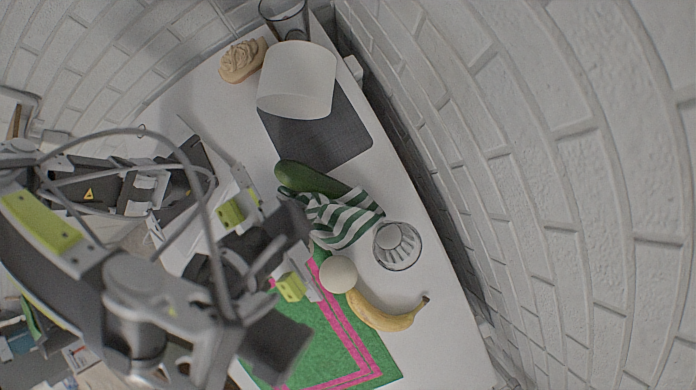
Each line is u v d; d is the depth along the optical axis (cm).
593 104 13.3
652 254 9.4
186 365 111.6
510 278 43.4
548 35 14.1
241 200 26.3
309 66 35.2
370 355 45.5
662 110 6.3
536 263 31.5
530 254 32.6
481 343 46.1
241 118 47.6
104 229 97.4
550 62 15.6
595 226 17.3
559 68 14.9
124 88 42.4
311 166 47.1
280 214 21.4
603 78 10.8
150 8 29.8
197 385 11.7
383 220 47.0
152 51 40.0
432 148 54.7
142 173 30.1
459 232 63.2
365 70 71.0
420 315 46.3
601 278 17.3
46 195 10.6
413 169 78.3
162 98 47.8
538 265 31.0
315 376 45.2
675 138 5.8
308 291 30.5
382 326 42.7
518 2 14.8
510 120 25.5
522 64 19.1
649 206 9.6
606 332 16.2
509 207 34.3
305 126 47.4
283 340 16.0
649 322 8.7
